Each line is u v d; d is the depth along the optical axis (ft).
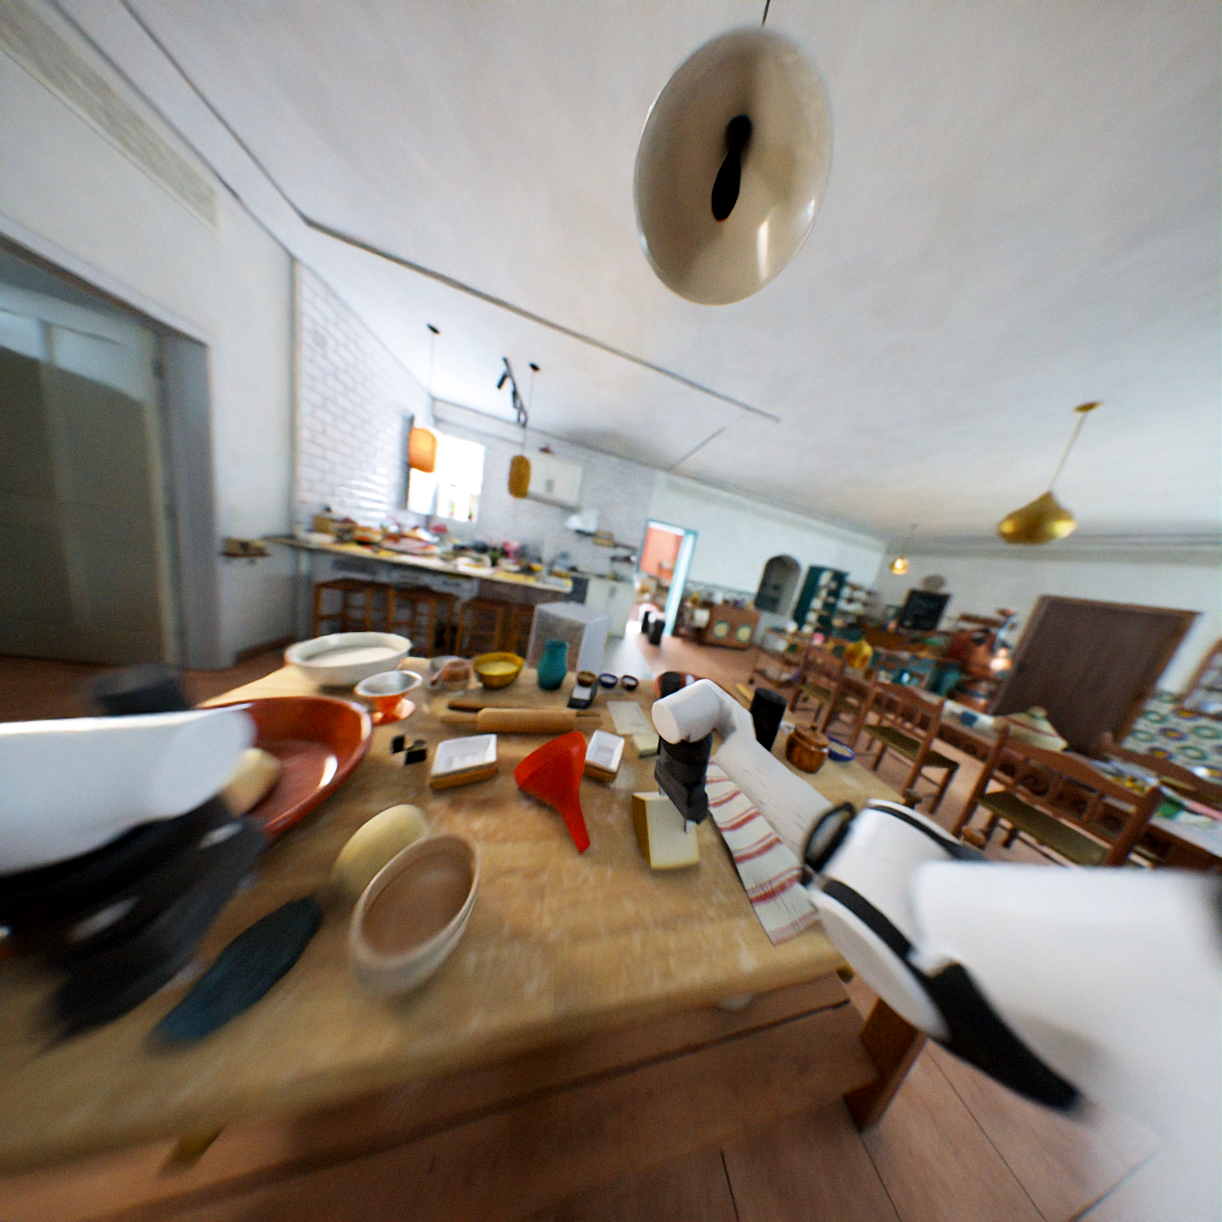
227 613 5.750
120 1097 0.721
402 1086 1.757
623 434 11.270
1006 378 5.215
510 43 2.792
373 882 1.029
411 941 1.056
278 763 1.619
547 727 2.360
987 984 0.513
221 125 3.920
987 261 3.639
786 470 11.293
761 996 2.478
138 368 4.571
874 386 6.076
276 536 6.546
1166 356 4.277
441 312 6.604
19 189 3.125
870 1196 2.027
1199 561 9.589
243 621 6.203
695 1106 1.902
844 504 13.719
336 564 7.995
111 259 3.763
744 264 2.087
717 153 1.711
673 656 13.159
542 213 4.197
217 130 3.989
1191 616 9.547
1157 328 3.954
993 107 2.570
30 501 4.684
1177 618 9.780
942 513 12.182
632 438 11.463
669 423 9.592
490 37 2.782
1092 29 2.162
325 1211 1.412
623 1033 2.130
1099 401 5.267
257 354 5.608
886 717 6.384
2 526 4.721
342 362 7.342
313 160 4.161
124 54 3.422
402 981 0.886
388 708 2.174
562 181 3.773
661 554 25.508
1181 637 9.643
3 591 4.898
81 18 3.204
